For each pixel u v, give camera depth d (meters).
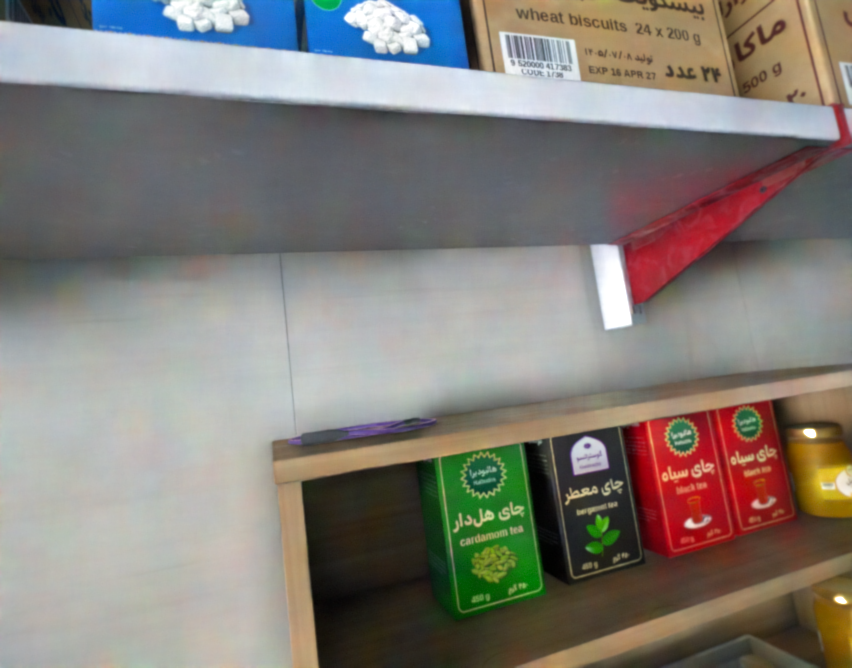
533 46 0.383
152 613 0.527
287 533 0.357
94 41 0.262
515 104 0.341
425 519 0.551
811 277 0.938
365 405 0.634
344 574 0.580
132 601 0.523
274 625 0.561
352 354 0.640
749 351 0.857
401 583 0.597
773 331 0.883
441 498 0.498
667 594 0.483
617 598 0.488
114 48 0.264
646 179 0.486
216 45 0.282
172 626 0.531
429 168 0.402
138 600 0.525
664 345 0.801
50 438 0.525
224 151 0.337
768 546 0.569
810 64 0.502
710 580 0.501
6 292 0.534
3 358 0.524
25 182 0.345
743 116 0.413
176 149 0.327
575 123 0.360
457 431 0.399
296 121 0.313
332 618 0.524
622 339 0.777
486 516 0.509
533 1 0.390
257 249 0.548
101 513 0.528
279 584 0.569
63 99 0.265
